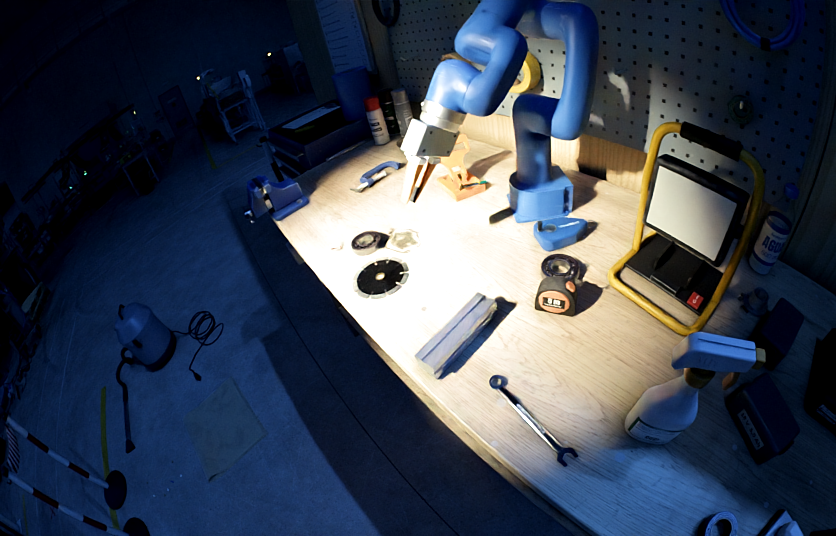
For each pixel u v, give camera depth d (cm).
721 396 37.2
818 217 39.5
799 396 30.3
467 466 114.4
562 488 35.3
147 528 88.3
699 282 51.9
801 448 24.2
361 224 88.9
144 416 144.4
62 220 629.9
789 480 22.0
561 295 52.4
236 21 995.1
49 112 575.4
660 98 58.9
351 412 139.9
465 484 108.9
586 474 35.9
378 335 60.4
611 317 53.6
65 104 624.7
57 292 324.4
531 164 70.0
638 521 28.8
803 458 22.9
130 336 150.0
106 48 659.0
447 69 49.2
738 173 52.4
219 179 428.9
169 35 833.5
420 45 106.7
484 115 51.5
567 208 76.1
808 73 27.1
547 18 48.2
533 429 42.6
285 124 169.9
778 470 24.3
